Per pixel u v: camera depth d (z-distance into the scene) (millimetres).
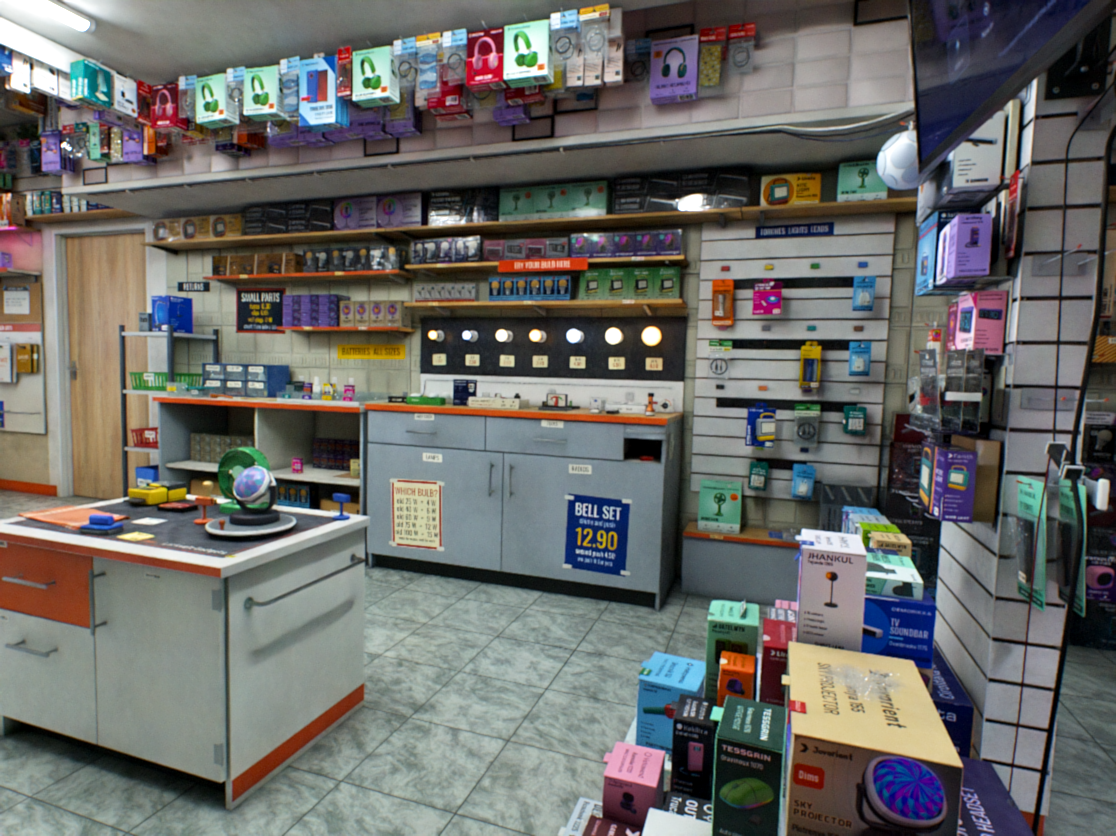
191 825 1497
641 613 2914
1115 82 1172
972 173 1521
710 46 2488
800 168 3059
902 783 652
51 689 1716
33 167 4692
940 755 650
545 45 2330
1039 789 1030
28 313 5019
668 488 3020
